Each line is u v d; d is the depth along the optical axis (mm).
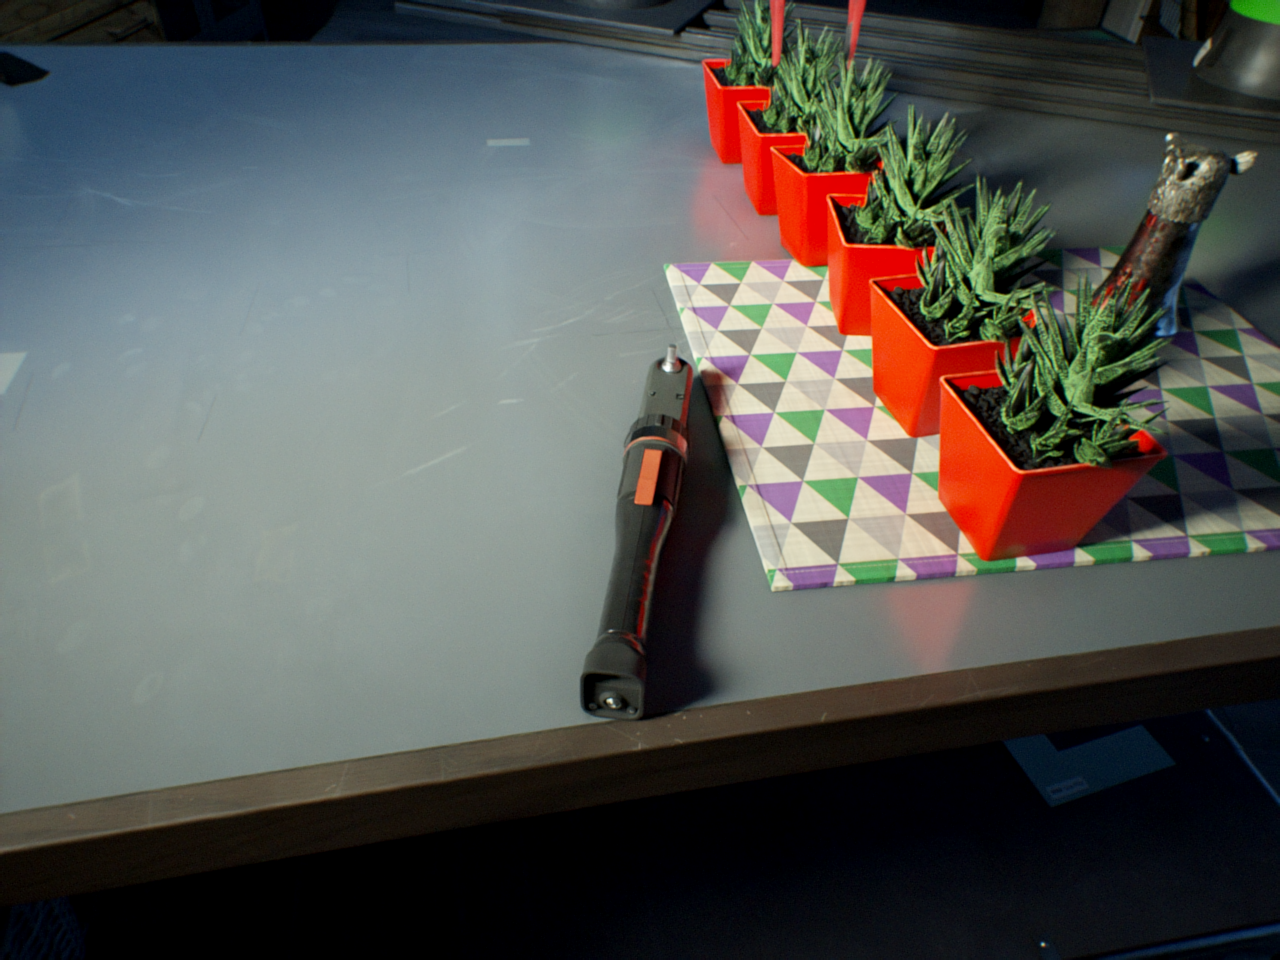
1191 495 527
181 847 371
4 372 580
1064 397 443
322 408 565
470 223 766
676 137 931
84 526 480
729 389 590
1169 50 1092
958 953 914
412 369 601
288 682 411
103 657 418
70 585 450
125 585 451
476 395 582
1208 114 971
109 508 491
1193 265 755
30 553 465
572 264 719
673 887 951
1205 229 808
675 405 537
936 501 514
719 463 539
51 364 589
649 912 931
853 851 988
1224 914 956
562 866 963
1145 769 1078
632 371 609
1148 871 987
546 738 394
